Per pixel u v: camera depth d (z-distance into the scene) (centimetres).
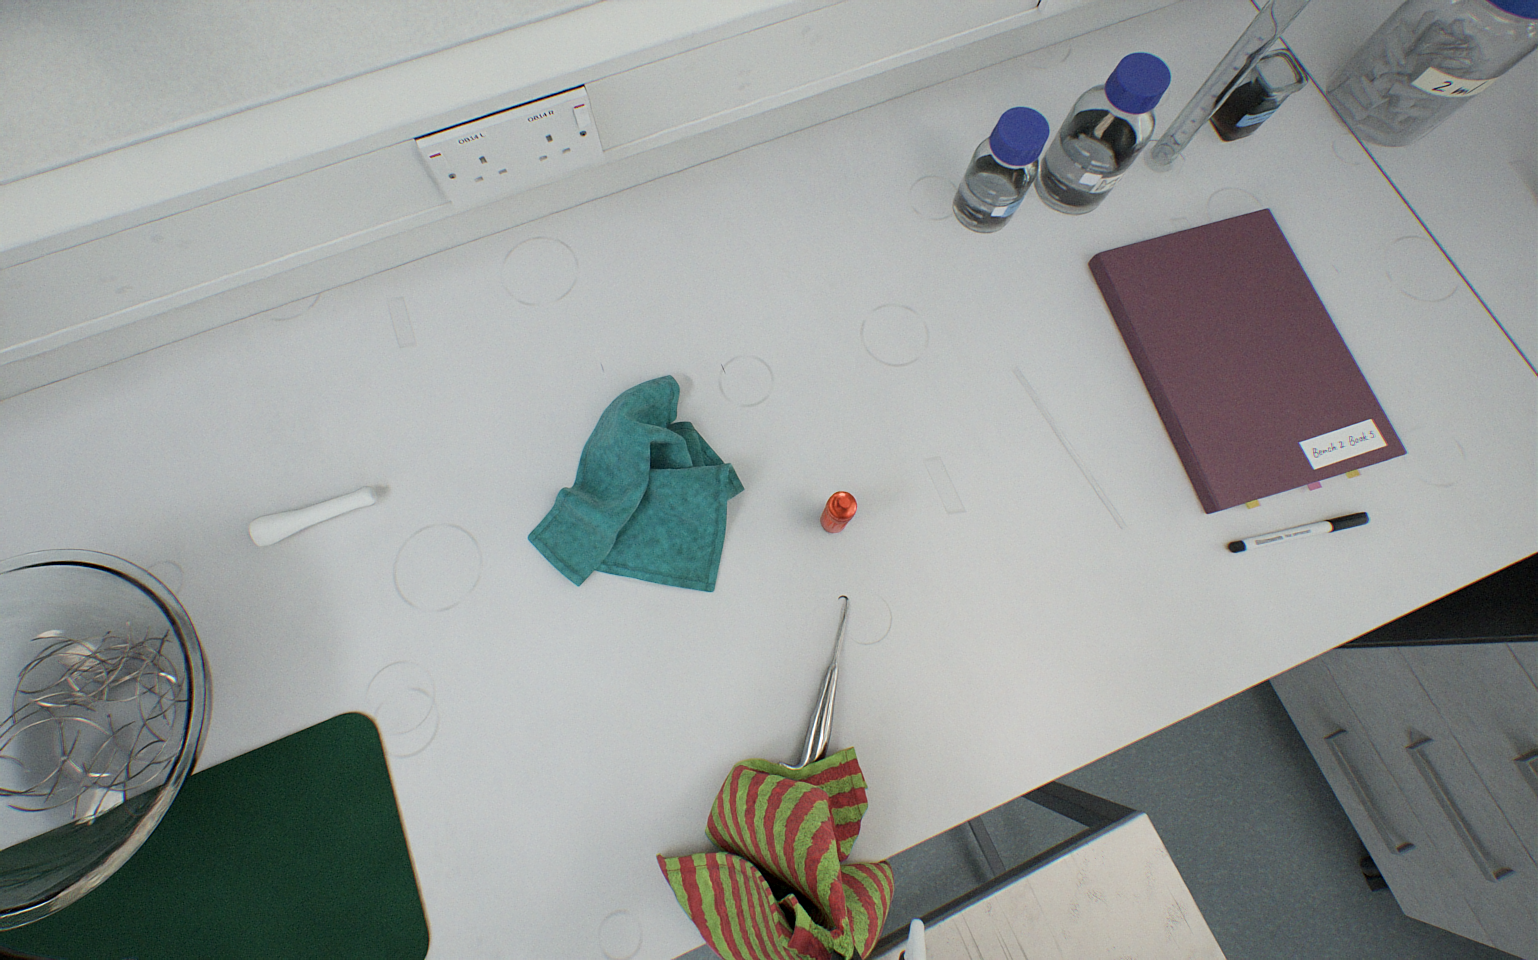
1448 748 117.6
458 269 86.9
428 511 78.6
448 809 70.4
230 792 70.4
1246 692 159.8
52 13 64.0
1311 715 144.0
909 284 86.9
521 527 78.2
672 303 85.9
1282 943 146.3
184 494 78.9
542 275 86.8
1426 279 87.8
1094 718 73.3
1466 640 109.6
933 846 150.6
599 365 83.6
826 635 75.3
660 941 67.4
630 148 75.0
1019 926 69.4
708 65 69.2
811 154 92.0
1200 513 79.3
